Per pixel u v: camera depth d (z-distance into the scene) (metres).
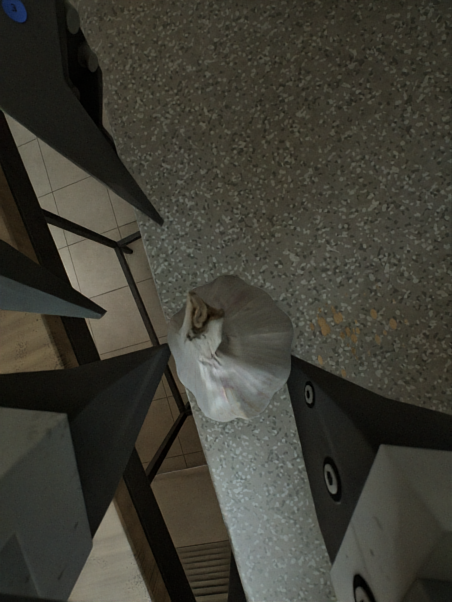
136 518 0.170
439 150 0.129
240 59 0.142
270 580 0.148
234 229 0.145
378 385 0.136
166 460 1.112
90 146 0.065
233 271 0.146
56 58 0.056
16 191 0.187
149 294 1.102
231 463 0.150
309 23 0.136
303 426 0.067
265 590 0.149
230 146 0.144
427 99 0.129
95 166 0.068
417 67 0.129
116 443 0.054
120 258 0.975
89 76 0.077
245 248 0.145
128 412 0.060
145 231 0.154
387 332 0.135
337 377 0.068
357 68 0.133
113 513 0.159
